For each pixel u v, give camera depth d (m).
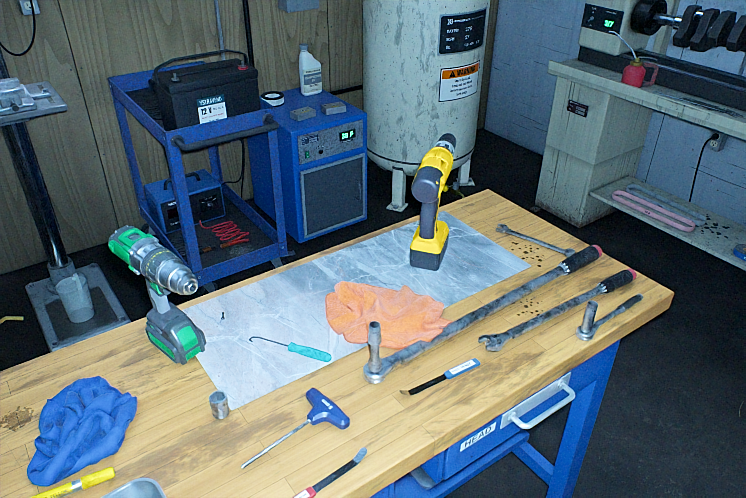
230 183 3.190
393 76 2.869
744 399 2.151
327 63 3.199
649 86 2.564
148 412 0.985
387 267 1.323
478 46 2.869
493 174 3.592
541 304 1.223
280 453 0.921
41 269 2.768
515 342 1.129
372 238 1.419
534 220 1.494
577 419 1.462
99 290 2.555
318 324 1.165
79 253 2.877
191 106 2.108
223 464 0.904
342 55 3.230
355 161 2.854
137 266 0.977
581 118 2.843
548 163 3.096
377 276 1.295
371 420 0.975
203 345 1.092
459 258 1.353
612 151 2.915
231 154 3.115
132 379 1.045
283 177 2.800
